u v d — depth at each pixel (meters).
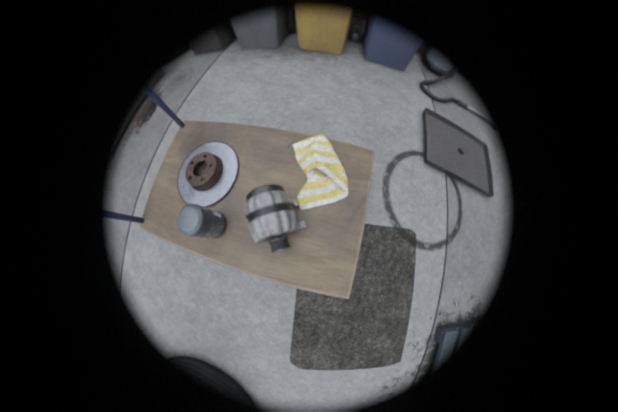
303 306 0.586
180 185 0.498
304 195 0.493
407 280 0.608
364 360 0.531
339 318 0.576
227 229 0.479
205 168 0.522
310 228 0.484
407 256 0.630
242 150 0.538
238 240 0.472
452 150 0.755
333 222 0.489
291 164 0.527
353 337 0.557
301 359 0.533
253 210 0.357
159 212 0.485
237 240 0.472
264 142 0.545
